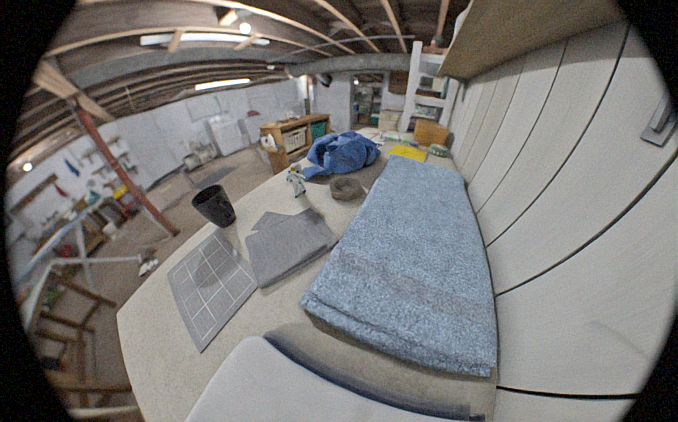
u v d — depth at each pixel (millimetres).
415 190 419
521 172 204
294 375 95
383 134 962
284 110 3103
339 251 259
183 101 2132
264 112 4284
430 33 944
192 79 1275
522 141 203
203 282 207
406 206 361
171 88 1191
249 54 1121
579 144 72
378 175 524
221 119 2922
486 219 308
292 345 146
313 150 524
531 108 165
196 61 897
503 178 270
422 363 132
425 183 453
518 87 195
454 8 461
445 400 95
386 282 216
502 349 119
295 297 213
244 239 297
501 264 209
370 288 208
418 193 407
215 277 219
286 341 149
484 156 377
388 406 77
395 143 866
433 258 247
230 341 148
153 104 1378
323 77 2933
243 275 231
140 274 733
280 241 288
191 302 174
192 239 284
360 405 78
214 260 246
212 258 249
